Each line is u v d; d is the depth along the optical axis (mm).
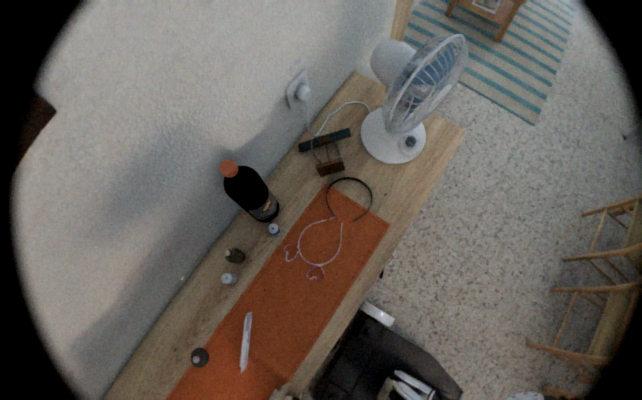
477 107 1917
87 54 271
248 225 825
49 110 249
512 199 1715
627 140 1836
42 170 292
